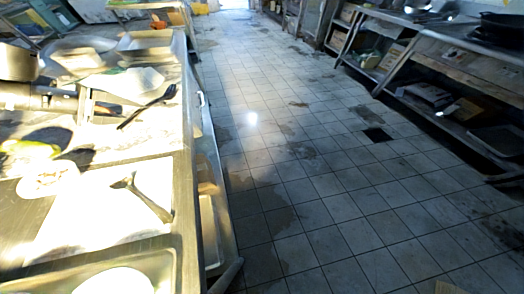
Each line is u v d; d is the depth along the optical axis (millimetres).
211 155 1152
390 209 1076
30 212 354
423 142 1444
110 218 340
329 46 2535
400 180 1210
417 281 841
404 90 1670
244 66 2444
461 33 1172
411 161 1317
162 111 571
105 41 960
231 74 2289
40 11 3052
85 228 328
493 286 825
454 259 899
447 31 1204
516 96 947
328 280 848
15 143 405
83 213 347
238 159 1349
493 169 1260
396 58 1681
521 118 1334
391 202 1105
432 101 1497
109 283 257
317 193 1152
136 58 826
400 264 887
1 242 317
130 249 307
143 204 358
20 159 443
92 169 423
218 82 2152
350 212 1066
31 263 292
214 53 2772
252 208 1090
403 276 855
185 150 460
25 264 291
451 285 768
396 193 1146
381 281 843
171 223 336
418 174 1240
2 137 498
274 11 4012
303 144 1446
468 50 1071
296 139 1485
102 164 433
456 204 1092
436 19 1346
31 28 2905
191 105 662
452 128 1310
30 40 2689
